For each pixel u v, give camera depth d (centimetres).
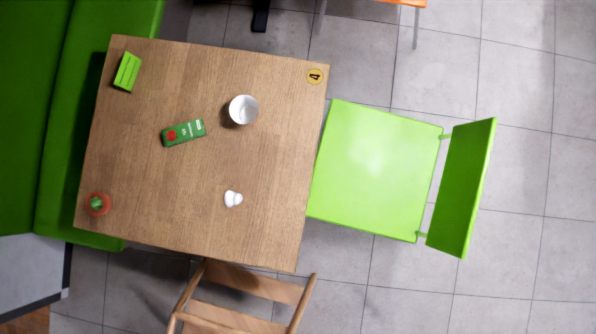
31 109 144.3
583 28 203.7
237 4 204.9
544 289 193.5
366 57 202.5
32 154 148.5
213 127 125.5
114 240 150.7
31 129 145.9
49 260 176.0
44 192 152.2
